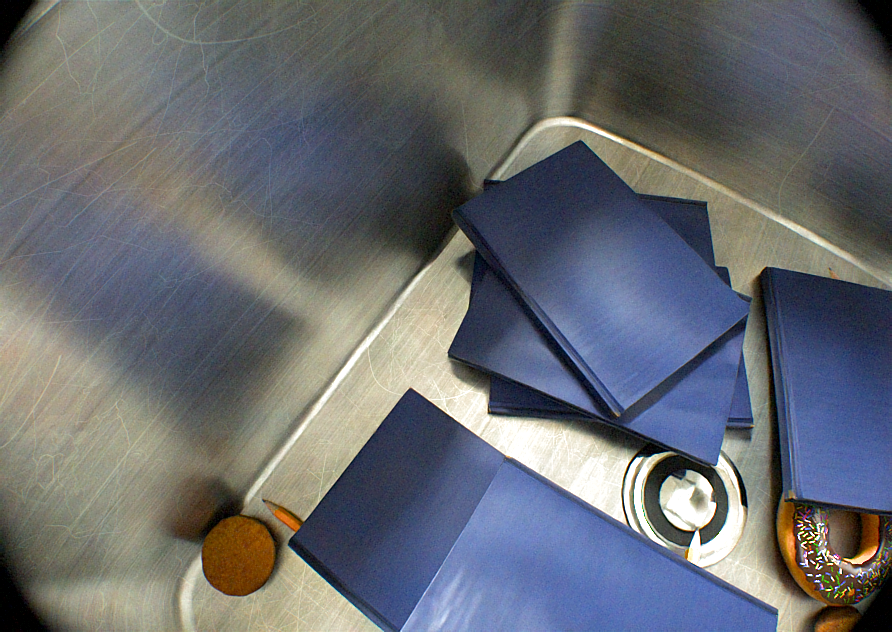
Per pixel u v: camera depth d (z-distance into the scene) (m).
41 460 0.150
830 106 0.286
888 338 0.301
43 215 0.116
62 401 0.149
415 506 0.283
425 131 0.275
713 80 0.328
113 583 0.217
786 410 0.280
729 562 0.274
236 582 0.270
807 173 0.335
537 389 0.296
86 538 0.188
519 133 0.413
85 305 0.142
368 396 0.331
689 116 0.364
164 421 0.203
